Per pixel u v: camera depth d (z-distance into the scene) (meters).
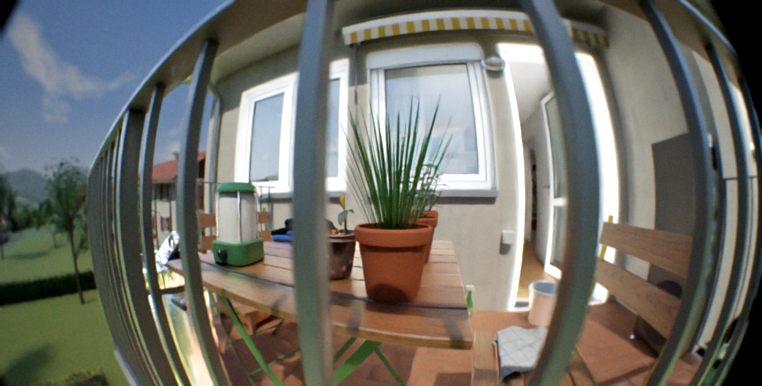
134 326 0.240
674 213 0.410
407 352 1.099
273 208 2.116
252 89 2.243
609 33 0.753
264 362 0.384
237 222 0.426
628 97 0.827
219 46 0.135
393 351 1.117
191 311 0.127
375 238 0.269
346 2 1.445
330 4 0.089
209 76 0.131
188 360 0.474
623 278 0.278
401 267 0.272
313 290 0.088
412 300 0.288
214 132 2.330
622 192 1.046
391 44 1.684
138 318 0.191
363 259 0.298
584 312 0.051
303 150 0.088
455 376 0.848
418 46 1.606
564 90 0.054
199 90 0.125
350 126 1.828
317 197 0.089
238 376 0.797
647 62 0.480
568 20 0.909
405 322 0.230
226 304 0.412
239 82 2.324
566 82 0.053
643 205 0.830
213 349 0.132
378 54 1.728
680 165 0.344
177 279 0.497
